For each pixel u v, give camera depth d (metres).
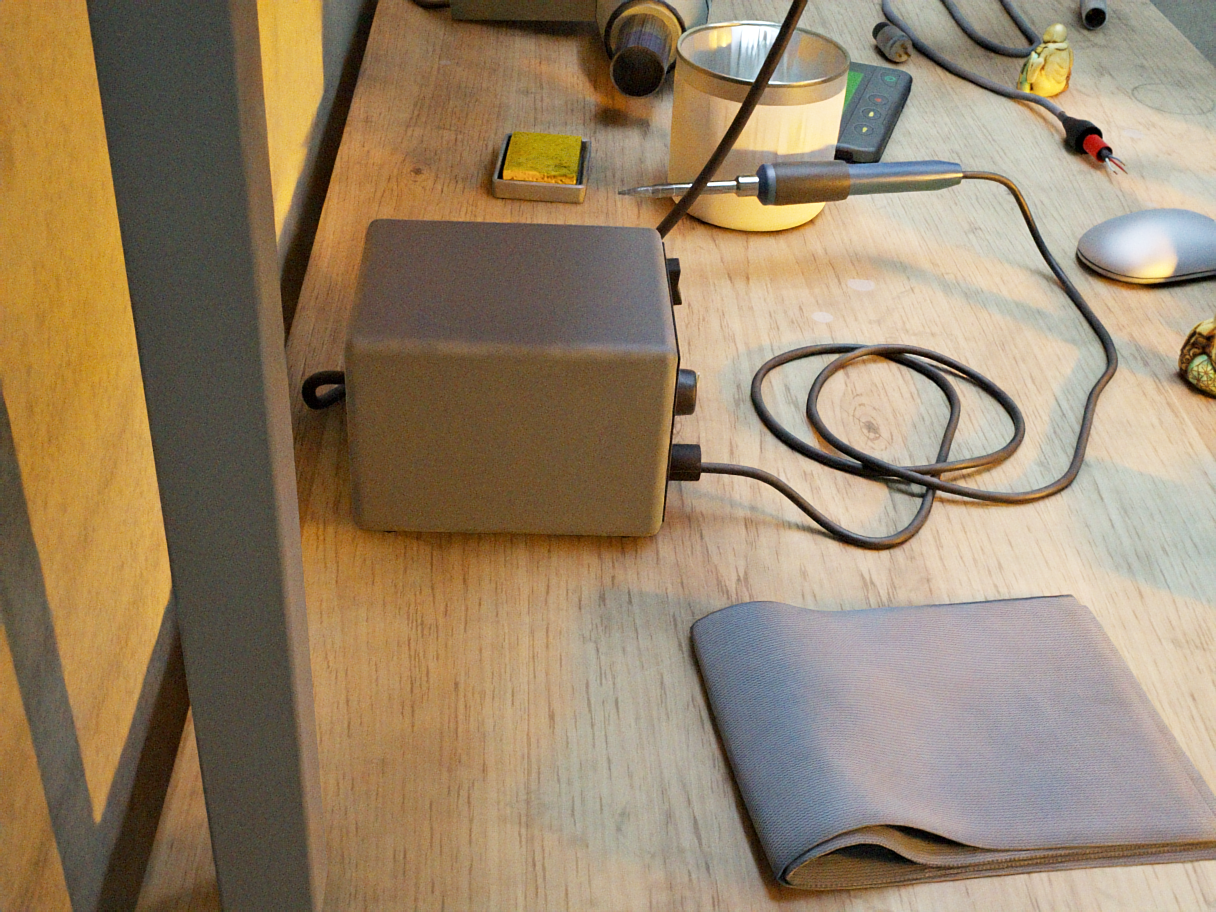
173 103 0.308
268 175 0.339
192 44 0.300
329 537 0.627
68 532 0.462
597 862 0.496
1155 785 0.529
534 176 0.893
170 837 0.495
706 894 0.488
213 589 0.384
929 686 0.556
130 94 0.306
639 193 0.799
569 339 0.579
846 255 0.861
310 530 0.630
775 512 0.658
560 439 0.597
